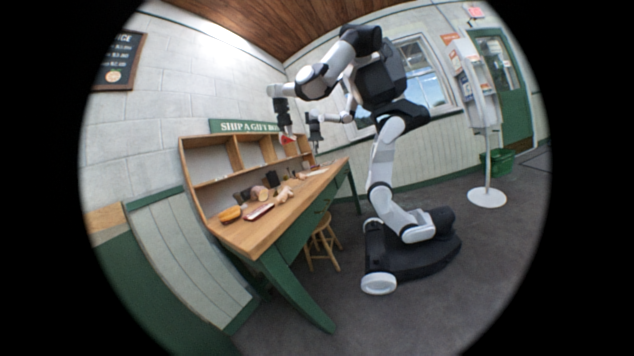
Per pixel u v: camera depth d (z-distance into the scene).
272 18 0.819
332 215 1.589
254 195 0.596
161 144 0.347
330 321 0.309
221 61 0.706
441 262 0.339
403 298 0.342
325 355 0.181
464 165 0.934
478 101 0.382
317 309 0.285
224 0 0.384
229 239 0.241
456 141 0.944
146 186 0.258
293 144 1.215
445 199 0.848
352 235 1.059
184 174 0.405
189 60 0.448
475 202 0.546
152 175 0.292
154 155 0.310
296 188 0.610
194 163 0.505
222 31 0.665
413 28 0.755
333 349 0.205
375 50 0.298
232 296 0.412
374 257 0.513
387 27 0.908
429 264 0.353
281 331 0.321
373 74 0.395
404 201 1.212
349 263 0.747
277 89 0.458
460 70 0.418
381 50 0.336
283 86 0.451
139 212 0.200
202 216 0.388
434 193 1.036
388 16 0.825
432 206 0.883
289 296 0.232
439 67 0.816
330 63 0.308
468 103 0.498
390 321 0.259
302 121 1.850
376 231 0.767
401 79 0.373
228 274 0.467
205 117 0.598
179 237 0.334
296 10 0.793
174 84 0.387
